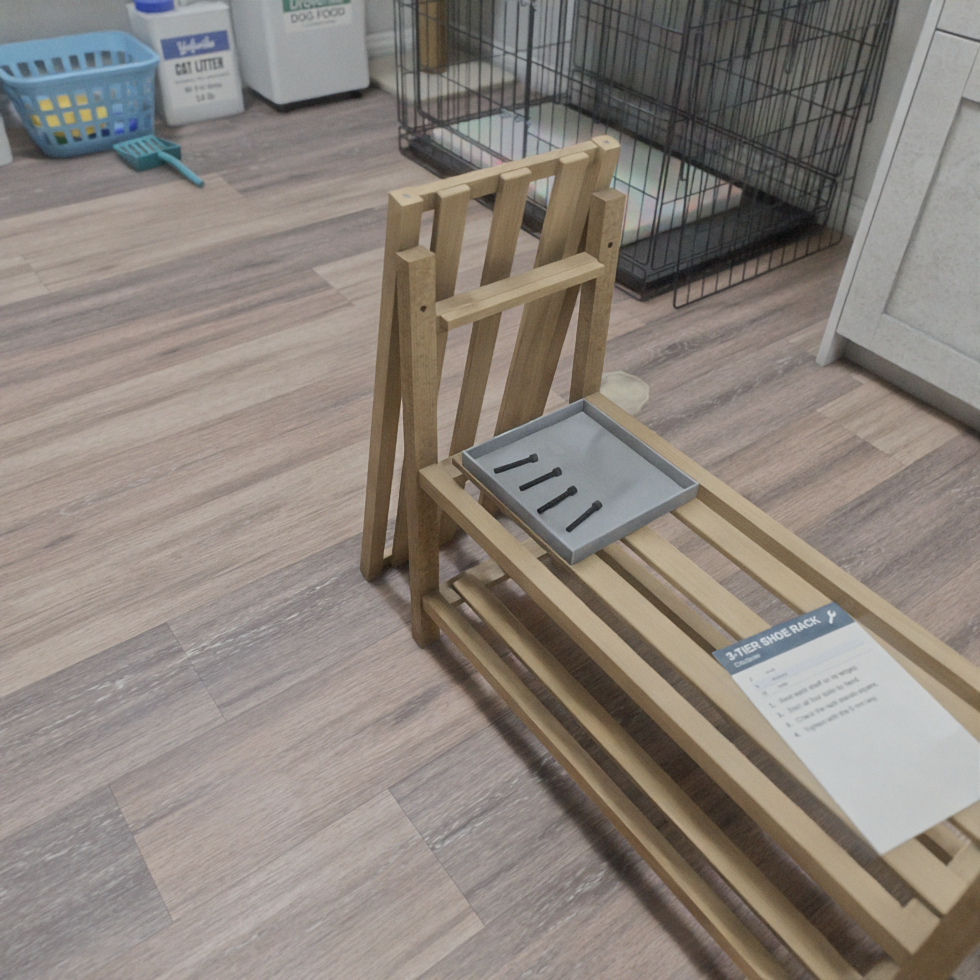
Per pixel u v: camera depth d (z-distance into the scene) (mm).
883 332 1546
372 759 1036
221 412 1510
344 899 917
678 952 890
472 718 1081
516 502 899
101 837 957
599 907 920
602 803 904
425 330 854
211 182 2181
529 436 1003
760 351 1706
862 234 1508
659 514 911
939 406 1582
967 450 1501
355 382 1587
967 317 1425
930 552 1319
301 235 1994
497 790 1012
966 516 1380
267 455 1431
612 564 1155
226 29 2377
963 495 1416
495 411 1538
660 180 1656
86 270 1845
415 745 1051
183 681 1107
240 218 2045
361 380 1592
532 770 1032
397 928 898
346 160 2309
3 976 855
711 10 2168
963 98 1308
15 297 1757
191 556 1263
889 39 1808
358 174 2248
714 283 1896
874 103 1881
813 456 1476
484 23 2853
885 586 1265
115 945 878
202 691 1097
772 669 777
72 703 1079
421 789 1010
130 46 2351
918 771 708
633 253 1959
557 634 1181
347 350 1661
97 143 2270
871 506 1389
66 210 2042
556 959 881
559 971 873
